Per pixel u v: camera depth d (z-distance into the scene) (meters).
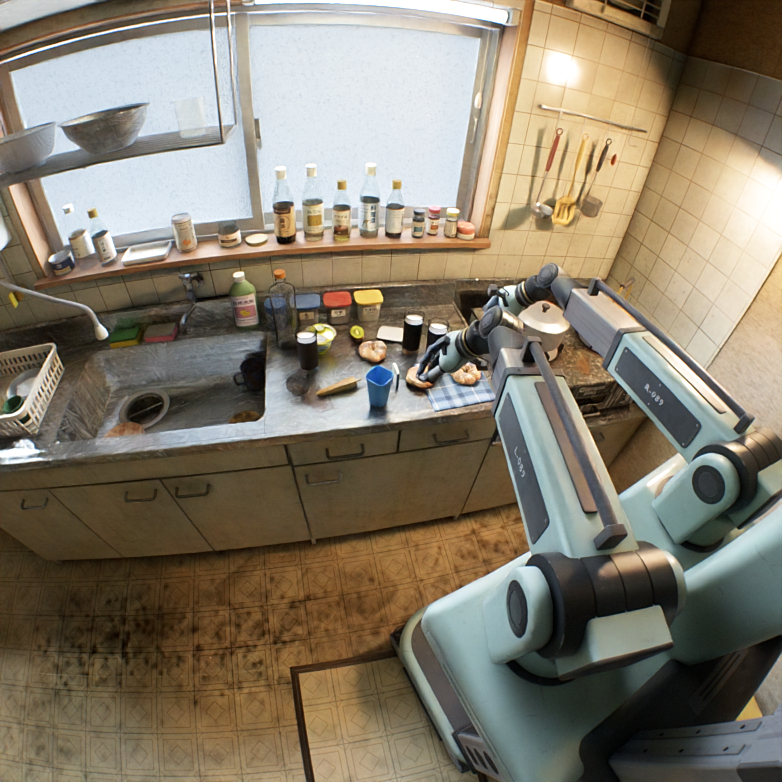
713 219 1.003
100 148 0.639
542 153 1.116
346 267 1.278
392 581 1.495
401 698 1.184
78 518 1.070
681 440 0.530
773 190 0.781
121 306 1.146
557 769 0.316
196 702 1.080
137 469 0.965
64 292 1.041
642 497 0.577
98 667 1.079
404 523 1.565
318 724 1.094
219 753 0.973
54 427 0.907
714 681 0.363
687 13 0.796
